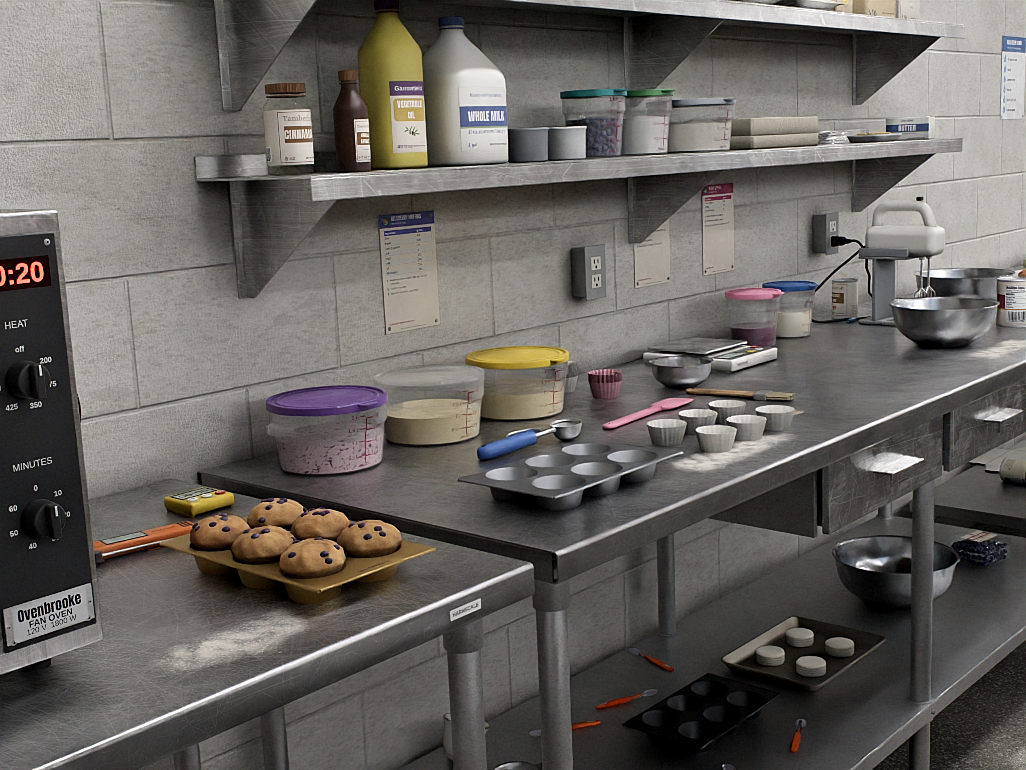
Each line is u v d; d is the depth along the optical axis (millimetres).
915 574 2538
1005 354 2777
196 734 1175
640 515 1699
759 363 2773
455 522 1704
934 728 3013
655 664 2830
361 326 2293
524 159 2283
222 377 2077
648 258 2927
